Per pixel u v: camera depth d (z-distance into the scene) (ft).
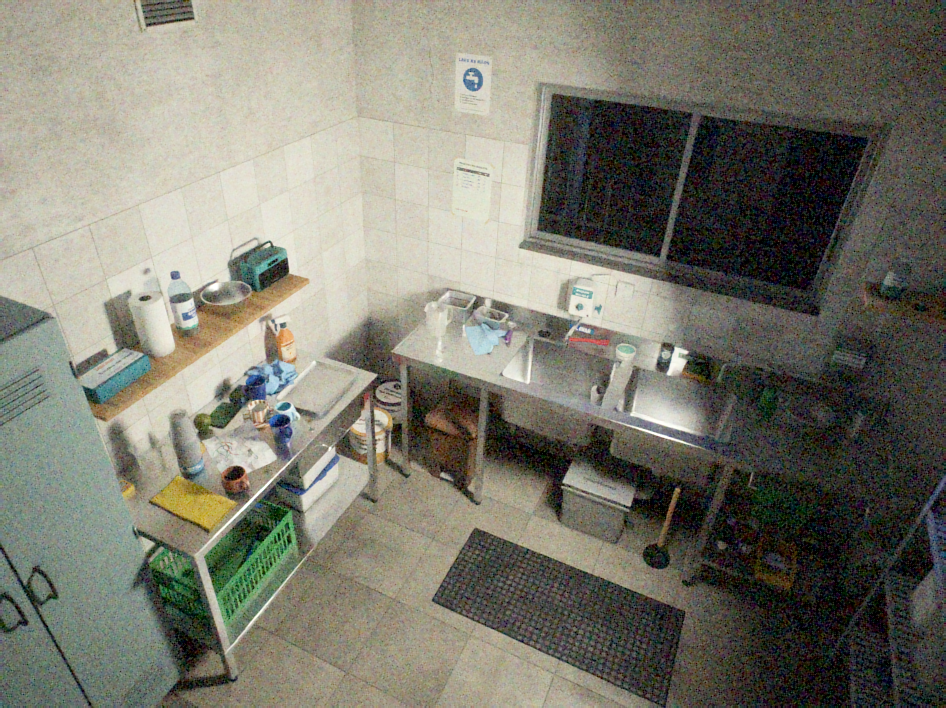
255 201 9.234
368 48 10.222
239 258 9.256
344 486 10.997
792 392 9.910
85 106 6.594
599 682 9.064
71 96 6.436
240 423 9.119
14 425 5.488
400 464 12.519
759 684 9.109
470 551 10.837
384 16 9.842
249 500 7.946
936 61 7.259
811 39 7.660
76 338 7.218
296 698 8.763
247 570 9.484
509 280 11.227
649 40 8.420
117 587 7.110
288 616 9.770
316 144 10.135
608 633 9.669
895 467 9.843
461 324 11.349
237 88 8.368
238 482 7.916
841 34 7.512
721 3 7.874
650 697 8.893
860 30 7.417
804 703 8.902
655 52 8.459
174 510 7.751
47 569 6.200
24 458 5.658
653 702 8.854
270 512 9.813
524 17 8.958
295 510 10.530
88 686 7.122
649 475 11.379
